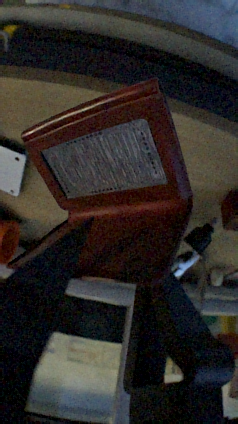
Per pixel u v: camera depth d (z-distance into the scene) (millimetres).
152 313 101
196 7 230
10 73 240
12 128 308
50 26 671
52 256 77
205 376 55
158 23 770
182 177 134
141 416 64
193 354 60
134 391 77
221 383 58
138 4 242
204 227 424
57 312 57
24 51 289
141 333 94
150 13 252
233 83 678
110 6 249
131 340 97
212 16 236
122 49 635
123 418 517
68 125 132
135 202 155
